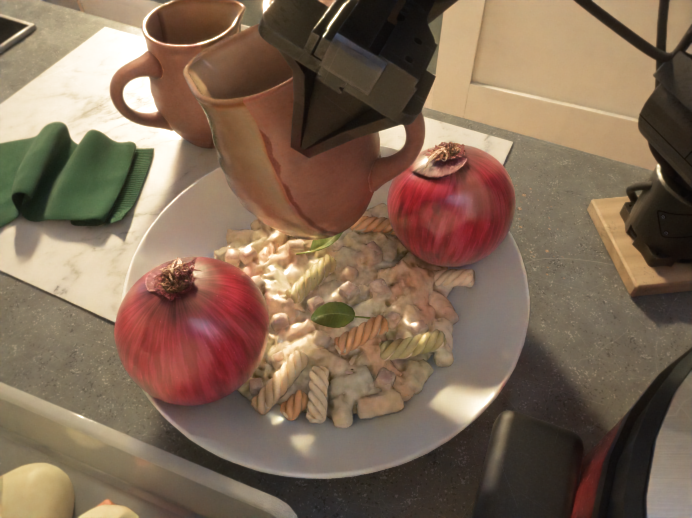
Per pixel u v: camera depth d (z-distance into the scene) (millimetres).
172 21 457
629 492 146
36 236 438
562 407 351
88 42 603
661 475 145
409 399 330
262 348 293
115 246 432
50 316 395
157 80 440
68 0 2328
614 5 1367
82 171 461
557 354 374
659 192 374
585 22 1422
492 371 320
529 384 361
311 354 334
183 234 392
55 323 392
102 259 424
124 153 481
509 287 355
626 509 144
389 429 313
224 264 299
